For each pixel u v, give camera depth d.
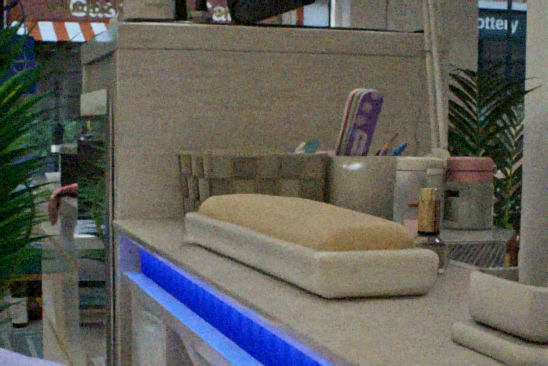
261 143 1.450
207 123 1.425
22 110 1.582
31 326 4.776
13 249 1.786
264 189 1.282
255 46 1.431
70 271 2.180
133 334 1.382
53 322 2.592
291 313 0.701
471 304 0.604
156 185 1.416
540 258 0.558
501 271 0.617
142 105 1.398
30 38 5.245
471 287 0.604
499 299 0.573
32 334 4.567
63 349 2.354
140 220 1.388
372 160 1.337
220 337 0.959
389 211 1.351
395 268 0.764
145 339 1.296
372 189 1.341
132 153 1.402
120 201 1.405
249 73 1.433
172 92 1.407
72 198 2.100
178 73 1.406
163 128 1.409
